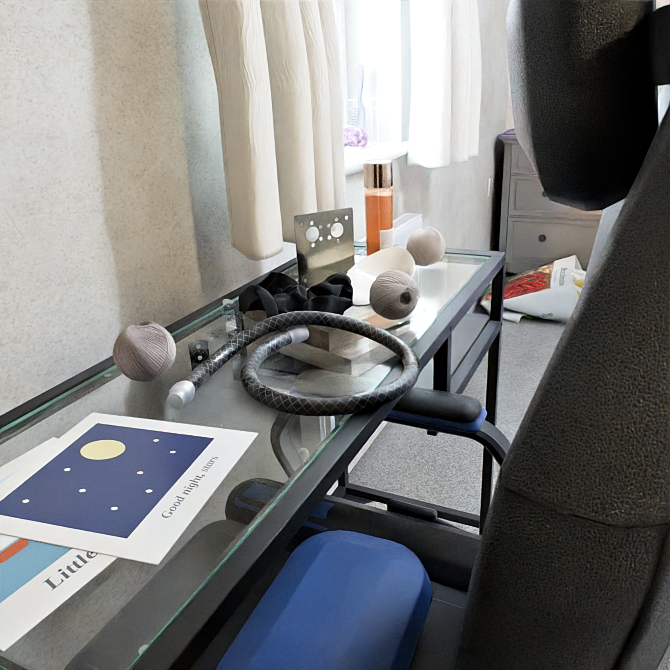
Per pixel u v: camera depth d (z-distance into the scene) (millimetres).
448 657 680
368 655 603
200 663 683
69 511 486
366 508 892
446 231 2418
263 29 915
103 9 818
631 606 208
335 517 870
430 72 1653
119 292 908
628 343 212
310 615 638
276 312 828
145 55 895
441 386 853
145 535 456
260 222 911
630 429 206
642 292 216
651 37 260
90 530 464
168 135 959
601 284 222
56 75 767
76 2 780
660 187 225
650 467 203
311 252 951
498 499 218
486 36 2588
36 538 458
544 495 210
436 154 1707
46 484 520
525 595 212
